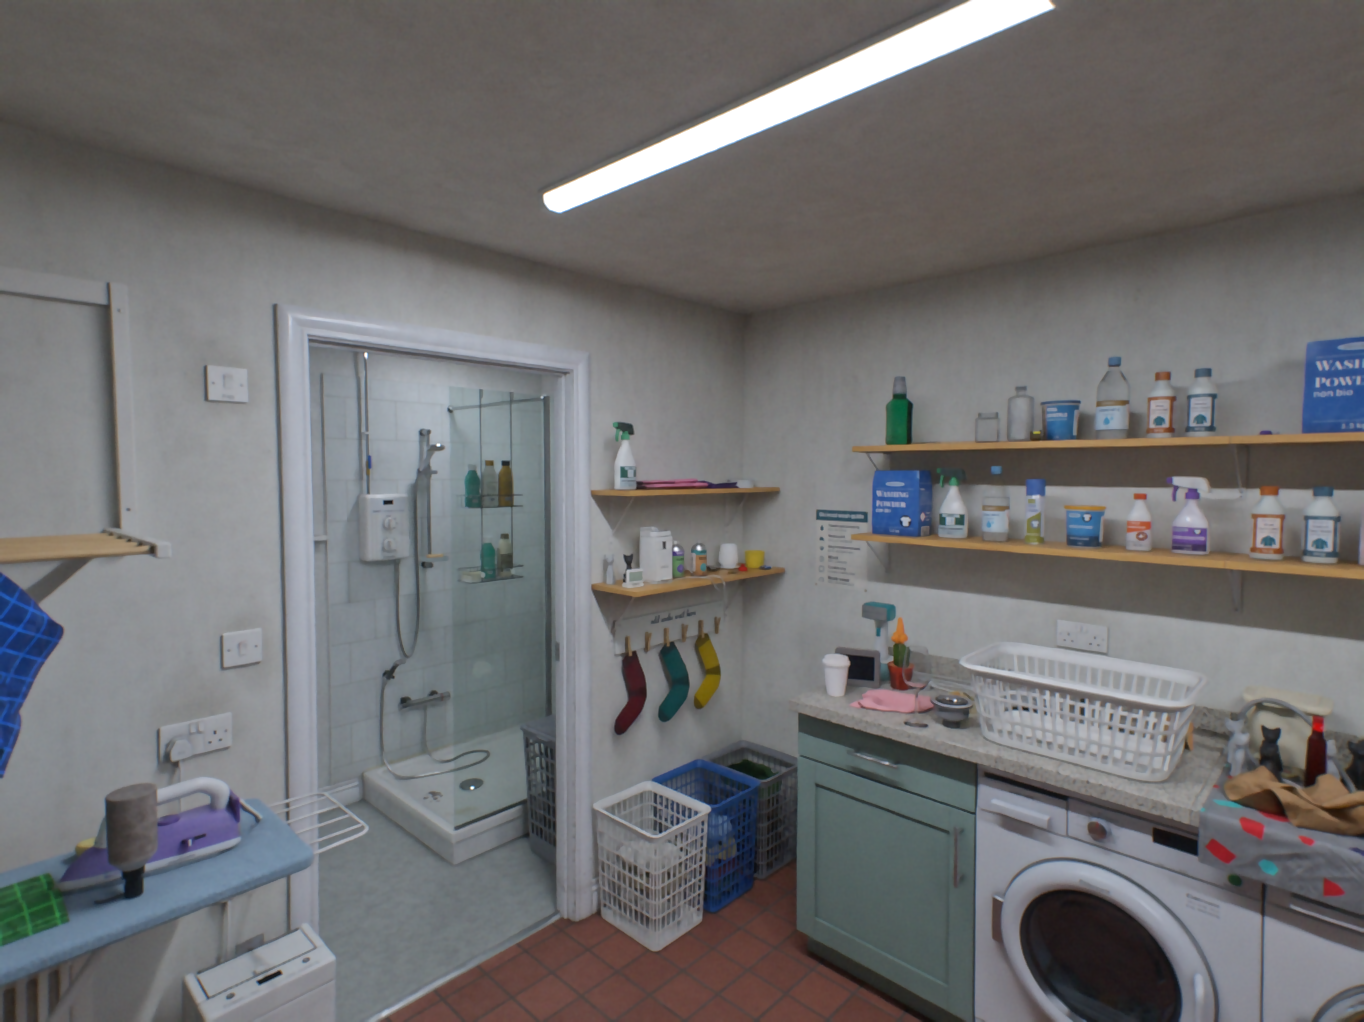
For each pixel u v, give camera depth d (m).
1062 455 2.361
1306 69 1.299
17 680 1.233
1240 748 1.796
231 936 1.858
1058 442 2.136
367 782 3.590
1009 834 1.949
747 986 2.334
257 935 1.819
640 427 2.806
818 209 1.940
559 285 2.505
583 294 2.582
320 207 1.939
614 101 1.379
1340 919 1.487
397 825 3.375
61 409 1.582
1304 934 1.549
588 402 2.593
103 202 1.621
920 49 1.137
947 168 1.684
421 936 2.583
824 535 2.991
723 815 2.697
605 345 2.664
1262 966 1.622
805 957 2.472
